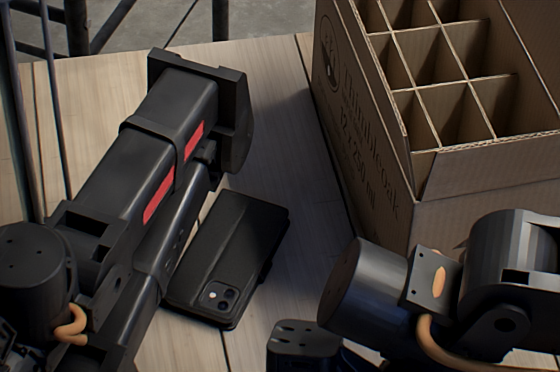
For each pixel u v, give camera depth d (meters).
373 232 1.339
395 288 0.822
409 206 1.195
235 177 1.435
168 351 1.260
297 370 0.863
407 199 1.199
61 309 0.916
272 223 1.360
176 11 2.990
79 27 1.737
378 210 1.310
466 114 1.364
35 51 2.555
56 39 2.904
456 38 1.429
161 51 1.177
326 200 1.416
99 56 1.568
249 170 1.443
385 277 0.823
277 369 0.863
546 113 1.299
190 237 1.369
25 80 1.532
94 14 2.971
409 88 1.338
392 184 1.245
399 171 1.215
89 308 0.959
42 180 1.451
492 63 1.435
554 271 0.792
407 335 0.823
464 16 1.505
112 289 0.991
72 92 1.521
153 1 3.013
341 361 0.872
